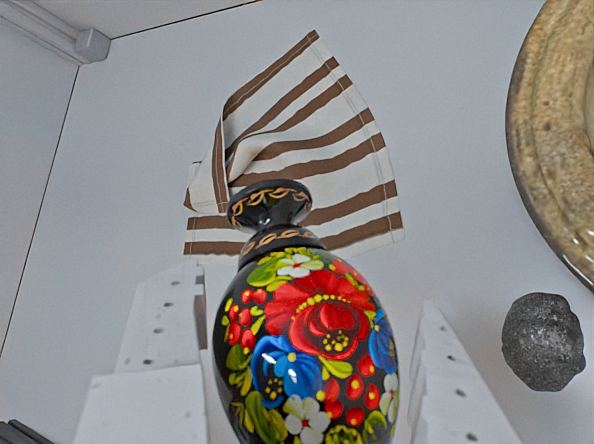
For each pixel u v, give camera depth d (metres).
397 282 0.287
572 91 0.212
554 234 0.204
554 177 0.206
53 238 0.510
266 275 0.109
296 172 0.327
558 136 0.209
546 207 0.209
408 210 0.294
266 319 0.100
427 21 0.319
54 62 0.543
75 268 0.475
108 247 0.453
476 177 0.276
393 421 0.102
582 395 0.224
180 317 0.098
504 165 0.269
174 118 0.444
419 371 0.091
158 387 0.067
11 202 0.512
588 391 0.223
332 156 0.331
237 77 0.410
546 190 0.210
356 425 0.094
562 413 0.227
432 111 0.301
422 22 0.321
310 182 0.325
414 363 0.105
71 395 0.431
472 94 0.289
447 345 0.096
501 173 0.269
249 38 0.413
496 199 0.267
